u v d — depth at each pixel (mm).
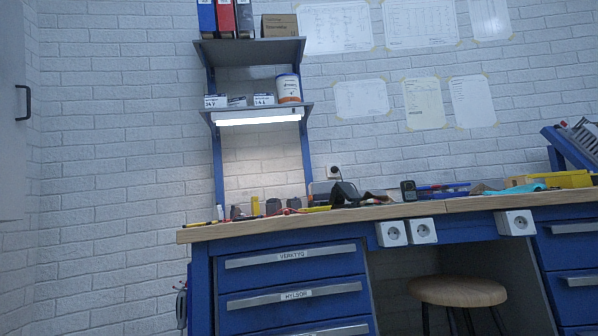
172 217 1590
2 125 1119
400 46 1877
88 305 1498
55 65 1666
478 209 997
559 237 1079
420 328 1618
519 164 1818
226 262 934
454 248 1473
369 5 1904
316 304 969
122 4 1755
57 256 1520
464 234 1036
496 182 1730
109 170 1602
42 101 1630
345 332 935
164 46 1739
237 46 1504
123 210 1576
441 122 1820
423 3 1936
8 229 1378
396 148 1769
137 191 1597
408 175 1748
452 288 1130
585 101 1917
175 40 1750
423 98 1835
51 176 1575
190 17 1781
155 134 1653
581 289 1057
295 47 1567
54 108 1630
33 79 1603
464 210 993
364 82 1818
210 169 1648
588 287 1060
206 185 1632
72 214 1554
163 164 1630
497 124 1847
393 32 1888
